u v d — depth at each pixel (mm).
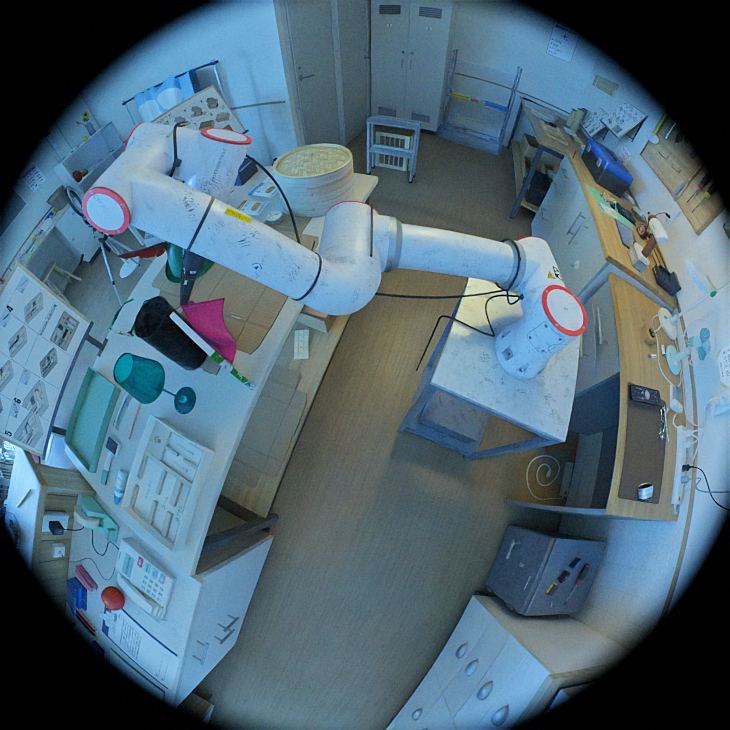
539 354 530
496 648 561
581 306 457
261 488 1125
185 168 263
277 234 345
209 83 1113
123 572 419
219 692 695
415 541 1170
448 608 1014
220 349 633
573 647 390
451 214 1941
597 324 861
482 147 2397
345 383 1465
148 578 436
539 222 1636
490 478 1269
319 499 1255
